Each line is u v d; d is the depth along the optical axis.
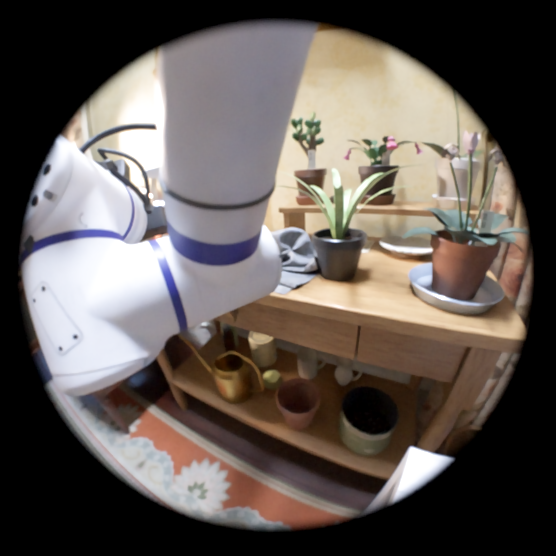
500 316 0.274
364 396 0.687
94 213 0.176
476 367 0.291
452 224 0.328
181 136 0.114
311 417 0.652
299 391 0.736
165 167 0.137
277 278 0.256
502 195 0.385
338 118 0.595
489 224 0.265
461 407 0.326
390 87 0.504
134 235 0.276
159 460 0.764
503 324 0.258
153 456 0.777
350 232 0.444
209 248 0.173
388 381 0.803
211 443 0.836
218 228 0.159
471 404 0.315
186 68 0.089
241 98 0.100
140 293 0.175
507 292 0.431
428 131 0.509
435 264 0.329
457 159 0.398
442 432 0.364
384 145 0.459
